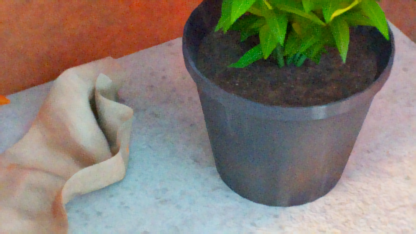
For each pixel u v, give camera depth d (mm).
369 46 755
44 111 806
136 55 919
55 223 746
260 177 751
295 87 719
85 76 800
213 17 772
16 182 774
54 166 809
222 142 745
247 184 766
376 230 762
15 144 826
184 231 760
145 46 928
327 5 639
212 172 807
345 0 624
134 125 848
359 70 734
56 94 796
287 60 734
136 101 871
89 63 819
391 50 721
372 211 776
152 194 788
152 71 902
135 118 854
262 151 722
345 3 655
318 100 708
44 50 869
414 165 814
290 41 686
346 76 728
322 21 700
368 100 714
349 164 814
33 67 874
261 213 774
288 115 676
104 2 870
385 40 738
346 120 708
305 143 711
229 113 705
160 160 817
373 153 824
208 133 773
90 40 889
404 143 833
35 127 819
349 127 720
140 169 809
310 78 728
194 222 766
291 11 648
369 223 767
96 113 842
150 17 908
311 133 702
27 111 860
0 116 855
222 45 753
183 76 897
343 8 648
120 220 768
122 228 761
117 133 775
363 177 803
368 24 674
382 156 822
